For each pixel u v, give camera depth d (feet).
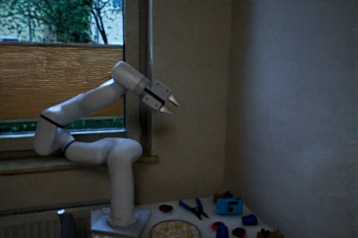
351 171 2.731
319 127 3.089
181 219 4.000
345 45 2.745
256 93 4.211
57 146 3.809
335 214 2.928
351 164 2.728
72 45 4.568
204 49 4.820
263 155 4.098
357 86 2.639
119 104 4.961
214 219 4.011
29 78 4.507
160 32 4.573
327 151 2.997
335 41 2.853
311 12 3.140
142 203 4.977
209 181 5.267
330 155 2.962
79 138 4.820
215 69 4.934
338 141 2.861
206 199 4.608
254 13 4.187
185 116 4.927
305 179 3.317
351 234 2.756
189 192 5.192
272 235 3.450
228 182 5.162
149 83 3.387
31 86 4.549
